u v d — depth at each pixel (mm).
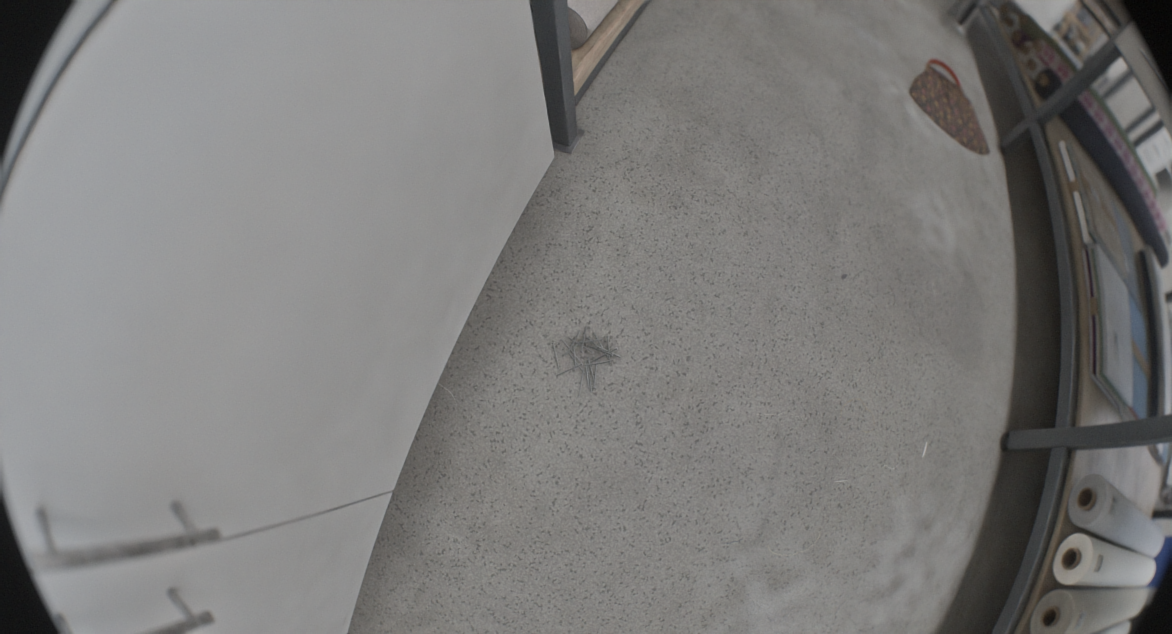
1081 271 496
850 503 638
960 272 740
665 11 911
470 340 711
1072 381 457
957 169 811
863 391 684
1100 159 551
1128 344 390
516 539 635
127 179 91
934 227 765
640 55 863
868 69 884
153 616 115
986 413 663
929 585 581
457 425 679
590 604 608
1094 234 467
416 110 303
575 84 659
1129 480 357
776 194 774
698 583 614
